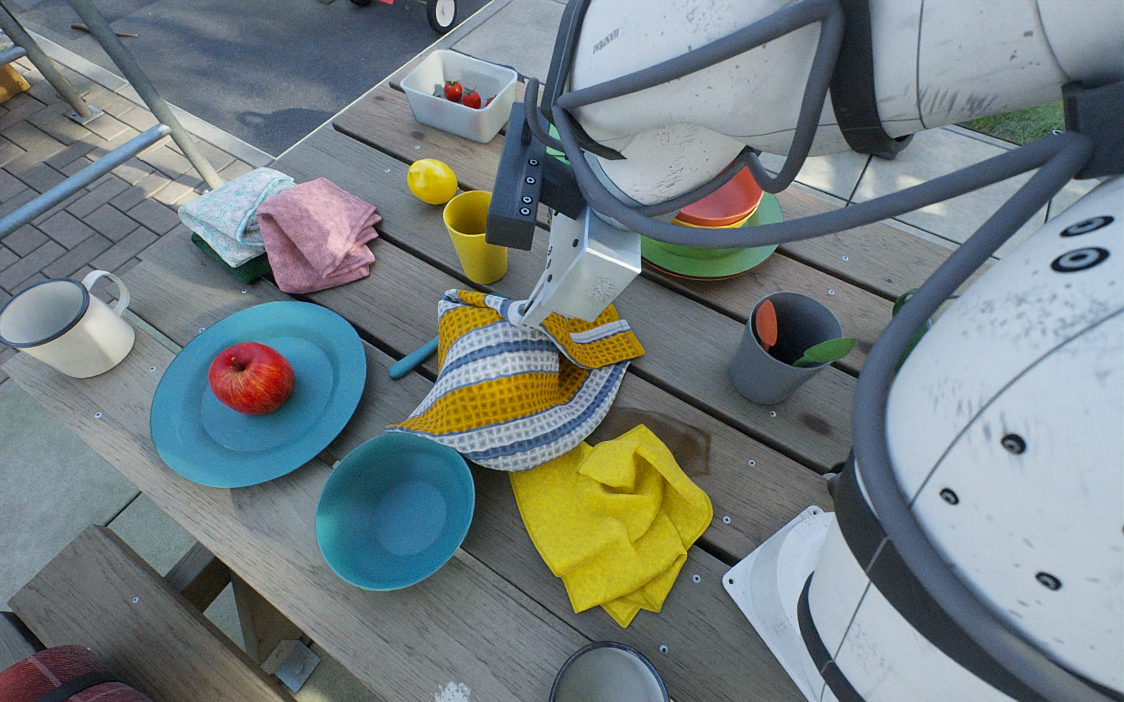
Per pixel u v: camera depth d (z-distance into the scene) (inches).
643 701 17.15
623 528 19.41
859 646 6.73
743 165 12.12
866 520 5.51
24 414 54.29
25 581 46.01
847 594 6.56
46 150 75.99
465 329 20.38
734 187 27.40
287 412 22.45
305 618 18.50
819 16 6.25
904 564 5.07
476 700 17.26
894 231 28.22
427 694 17.34
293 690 41.73
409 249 27.99
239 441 21.77
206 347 23.60
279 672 42.36
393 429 19.52
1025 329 3.85
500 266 25.52
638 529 19.53
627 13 8.23
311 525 20.16
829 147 8.60
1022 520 3.89
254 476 20.46
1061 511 3.65
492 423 19.19
